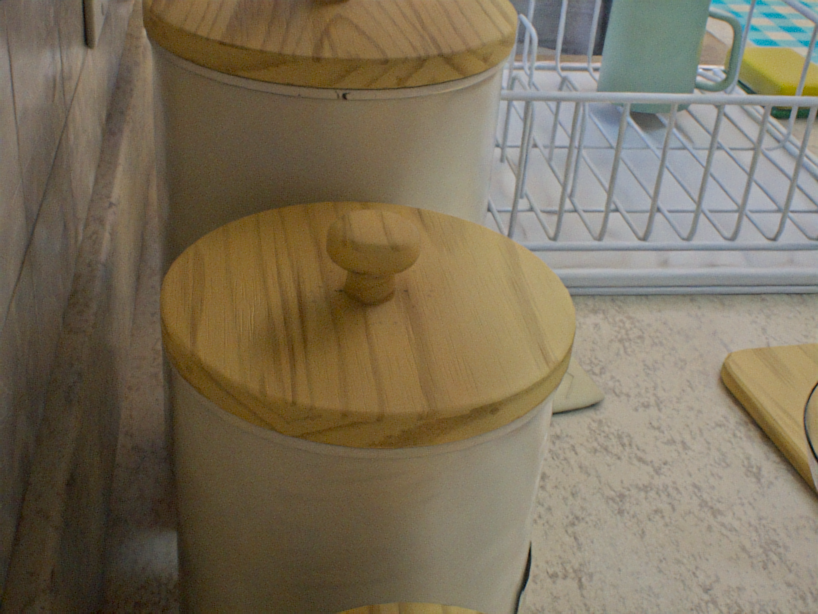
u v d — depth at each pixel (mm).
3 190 330
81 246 509
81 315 459
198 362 303
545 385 312
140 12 812
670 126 678
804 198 844
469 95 422
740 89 1019
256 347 310
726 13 916
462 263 360
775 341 674
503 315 334
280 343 312
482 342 320
